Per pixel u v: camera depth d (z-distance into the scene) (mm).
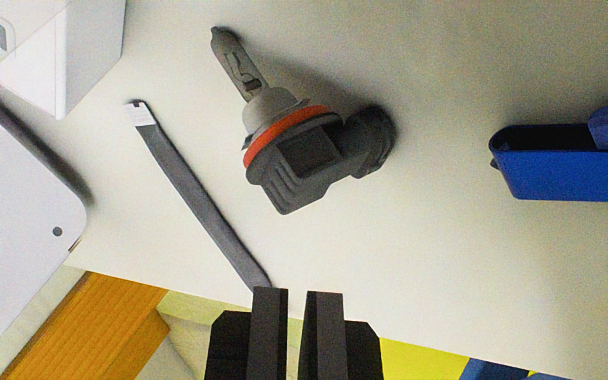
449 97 269
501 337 341
